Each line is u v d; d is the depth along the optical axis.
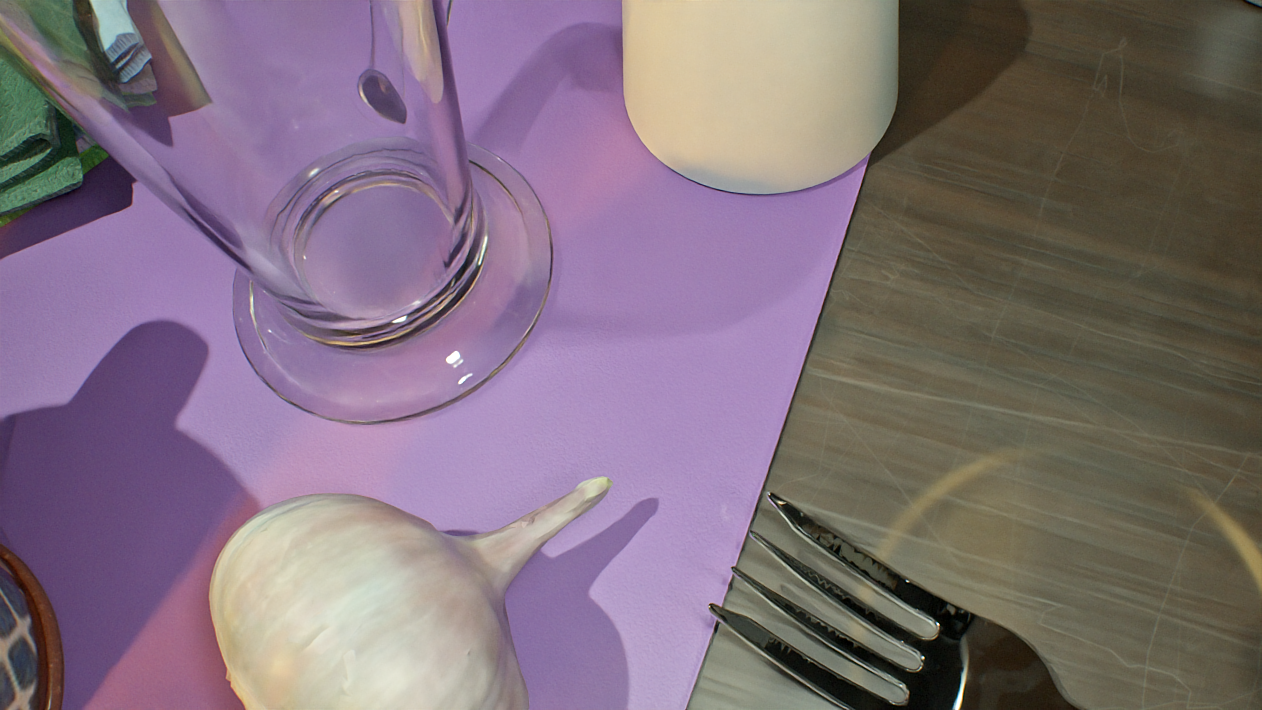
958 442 0.209
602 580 0.202
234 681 0.158
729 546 0.202
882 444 0.210
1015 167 0.235
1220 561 0.193
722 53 0.200
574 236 0.235
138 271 0.242
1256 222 0.224
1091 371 0.213
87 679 0.201
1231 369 0.210
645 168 0.241
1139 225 0.226
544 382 0.220
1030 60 0.248
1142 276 0.221
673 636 0.196
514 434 0.216
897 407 0.213
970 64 0.248
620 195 0.238
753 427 0.212
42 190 0.236
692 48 0.203
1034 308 0.220
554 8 0.265
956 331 0.219
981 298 0.222
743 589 0.200
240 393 0.226
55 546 0.214
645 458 0.212
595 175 0.241
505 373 0.222
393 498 0.212
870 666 0.187
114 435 0.224
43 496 0.219
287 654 0.146
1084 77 0.244
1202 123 0.236
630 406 0.217
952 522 0.202
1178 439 0.205
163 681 0.200
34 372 0.233
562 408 0.218
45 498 0.219
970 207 0.231
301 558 0.151
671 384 0.218
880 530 0.203
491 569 0.174
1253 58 0.243
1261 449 0.202
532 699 0.193
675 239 0.232
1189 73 0.243
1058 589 0.195
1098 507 0.201
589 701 0.192
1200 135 0.235
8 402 0.230
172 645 0.203
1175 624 0.189
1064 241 0.226
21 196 0.235
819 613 0.197
